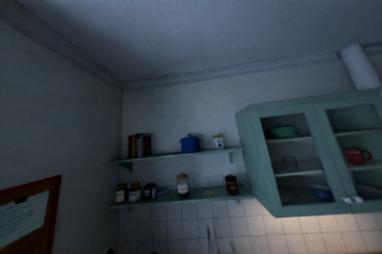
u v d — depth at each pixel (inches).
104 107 39.59
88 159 31.69
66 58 29.09
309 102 30.21
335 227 33.32
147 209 39.37
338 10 27.32
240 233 35.29
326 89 42.26
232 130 42.51
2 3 19.09
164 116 46.41
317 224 33.88
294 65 44.91
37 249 20.13
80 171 29.23
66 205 25.43
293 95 43.00
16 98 20.18
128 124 47.25
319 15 28.03
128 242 37.82
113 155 40.94
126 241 37.94
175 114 46.12
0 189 17.48
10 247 17.46
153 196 34.54
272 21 28.21
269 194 26.77
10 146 18.90
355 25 32.17
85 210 29.25
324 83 42.80
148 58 35.76
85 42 28.16
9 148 18.78
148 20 24.78
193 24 26.74
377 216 32.91
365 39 38.24
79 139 29.97
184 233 36.77
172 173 41.40
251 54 39.27
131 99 49.62
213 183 39.03
